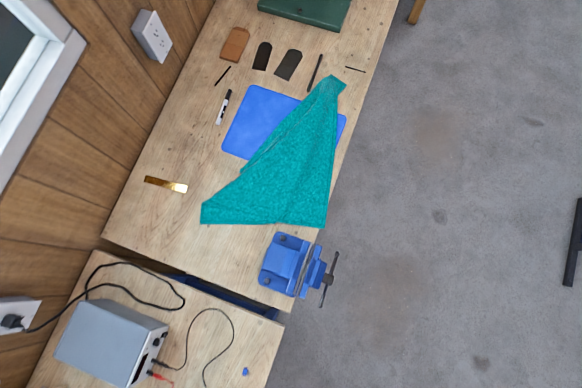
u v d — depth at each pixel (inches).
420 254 71.63
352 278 71.08
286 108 42.17
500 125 77.88
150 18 33.08
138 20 33.23
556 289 68.66
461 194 74.38
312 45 44.28
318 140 40.52
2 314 27.67
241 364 35.20
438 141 77.65
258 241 38.29
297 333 68.92
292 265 32.60
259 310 61.70
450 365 66.16
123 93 35.29
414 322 68.40
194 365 35.39
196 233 38.85
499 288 69.23
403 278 70.60
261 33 45.11
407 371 66.26
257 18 45.73
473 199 73.98
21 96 26.29
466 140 77.38
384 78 82.26
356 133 79.09
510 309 68.15
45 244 31.86
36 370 36.00
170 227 39.17
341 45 44.07
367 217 74.11
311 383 66.53
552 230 71.56
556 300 68.16
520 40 83.04
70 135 30.42
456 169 75.82
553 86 79.64
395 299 69.65
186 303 36.98
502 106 79.01
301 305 70.23
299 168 39.16
